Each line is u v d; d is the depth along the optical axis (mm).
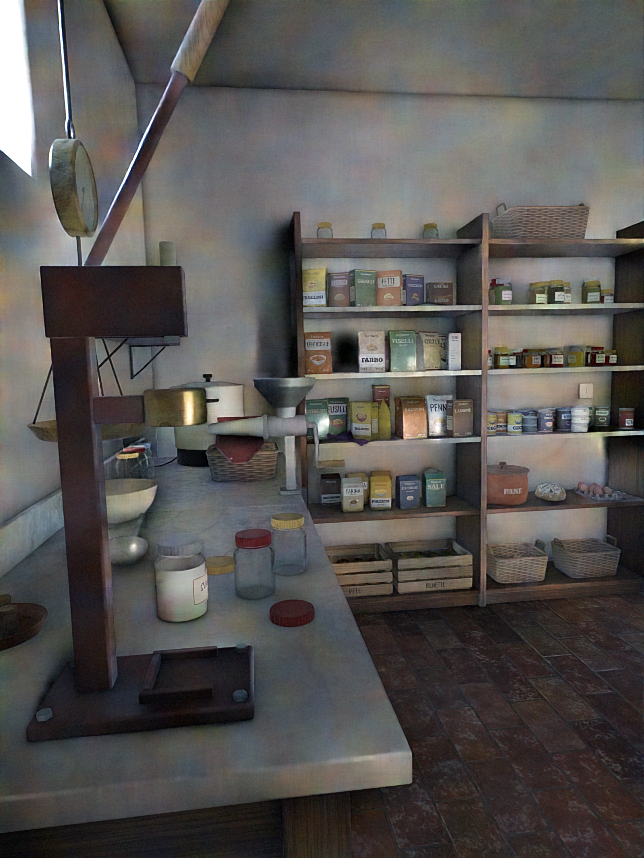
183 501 1693
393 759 562
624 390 3218
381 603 2954
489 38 2535
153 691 625
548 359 3077
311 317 2986
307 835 580
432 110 3044
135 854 570
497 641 2616
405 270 3117
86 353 608
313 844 582
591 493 3115
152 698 622
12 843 553
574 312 3097
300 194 3004
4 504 1160
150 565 1133
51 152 1032
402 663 2443
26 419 1290
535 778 1749
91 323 603
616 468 3315
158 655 705
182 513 1548
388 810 1635
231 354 3047
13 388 1226
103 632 642
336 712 632
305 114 2965
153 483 1557
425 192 3085
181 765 553
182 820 572
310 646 784
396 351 2846
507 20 2408
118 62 2459
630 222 3248
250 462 1973
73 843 561
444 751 1879
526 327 3237
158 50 2562
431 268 3133
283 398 1684
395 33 2477
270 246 3013
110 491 1585
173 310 612
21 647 804
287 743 582
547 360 3082
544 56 2696
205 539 1300
